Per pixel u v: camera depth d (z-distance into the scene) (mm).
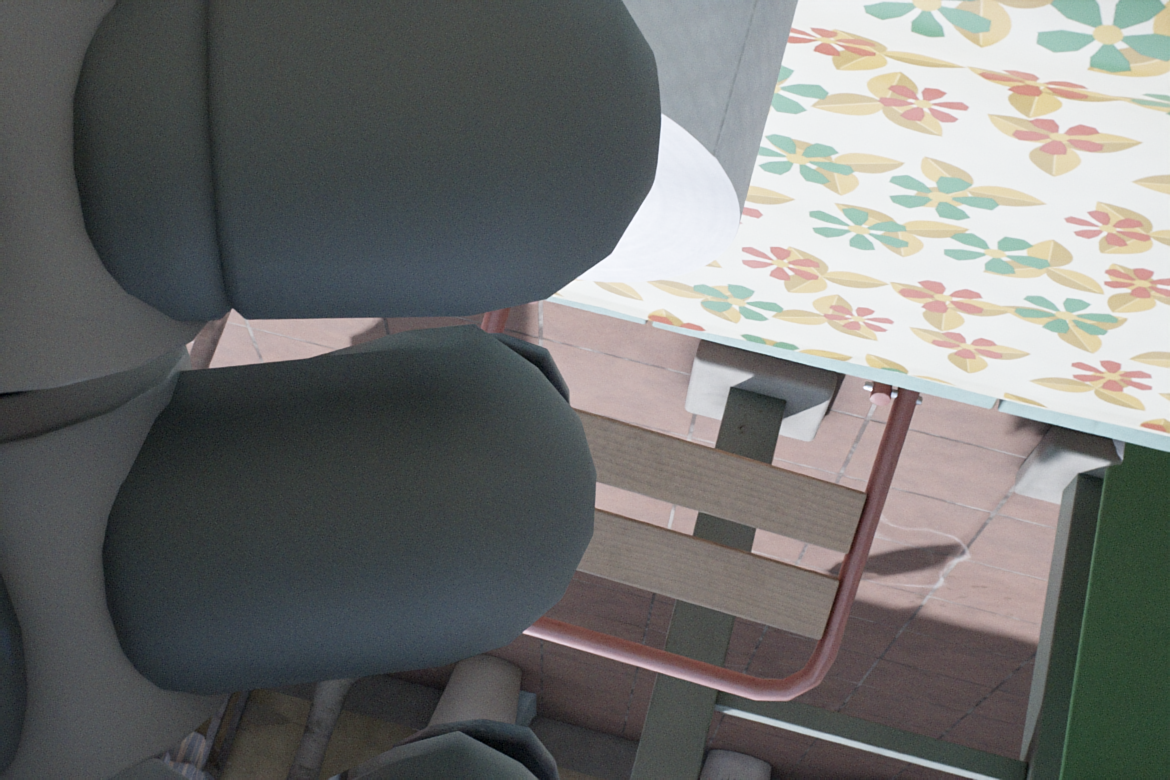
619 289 1057
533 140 88
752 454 2844
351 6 87
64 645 106
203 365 3082
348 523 106
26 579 104
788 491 1536
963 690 4421
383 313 95
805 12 730
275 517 106
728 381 2877
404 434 107
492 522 108
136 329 92
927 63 761
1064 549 2807
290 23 86
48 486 102
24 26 83
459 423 108
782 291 1008
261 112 85
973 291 952
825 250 953
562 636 1552
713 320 1064
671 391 3109
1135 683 2271
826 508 1537
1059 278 916
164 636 107
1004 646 3990
